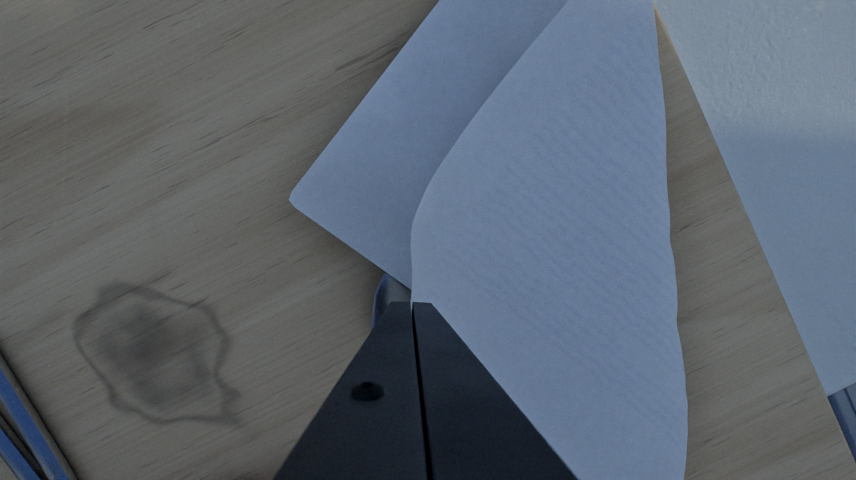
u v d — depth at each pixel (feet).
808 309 1.334
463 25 0.654
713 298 0.716
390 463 0.174
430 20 0.638
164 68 0.667
